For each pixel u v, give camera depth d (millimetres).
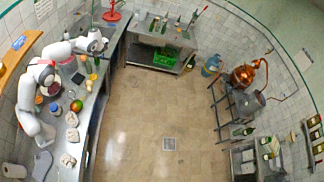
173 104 2280
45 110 788
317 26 882
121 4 1874
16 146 466
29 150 551
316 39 953
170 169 1639
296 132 1201
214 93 2768
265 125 1846
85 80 1081
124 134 1732
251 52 2495
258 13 1808
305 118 1043
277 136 1520
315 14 859
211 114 2422
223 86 2217
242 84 1938
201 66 3123
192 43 1993
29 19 505
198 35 2400
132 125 1846
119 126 1771
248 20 1975
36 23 605
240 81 1922
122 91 2100
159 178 1521
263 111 1968
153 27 1909
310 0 831
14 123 497
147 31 1797
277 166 1231
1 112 357
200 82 2811
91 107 973
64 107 878
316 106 951
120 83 2169
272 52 1918
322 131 750
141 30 1768
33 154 555
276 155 1283
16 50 406
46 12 671
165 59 2417
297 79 1355
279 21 1704
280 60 1727
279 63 1748
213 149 2013
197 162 1808
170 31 1991
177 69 2507
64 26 1055
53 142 691
